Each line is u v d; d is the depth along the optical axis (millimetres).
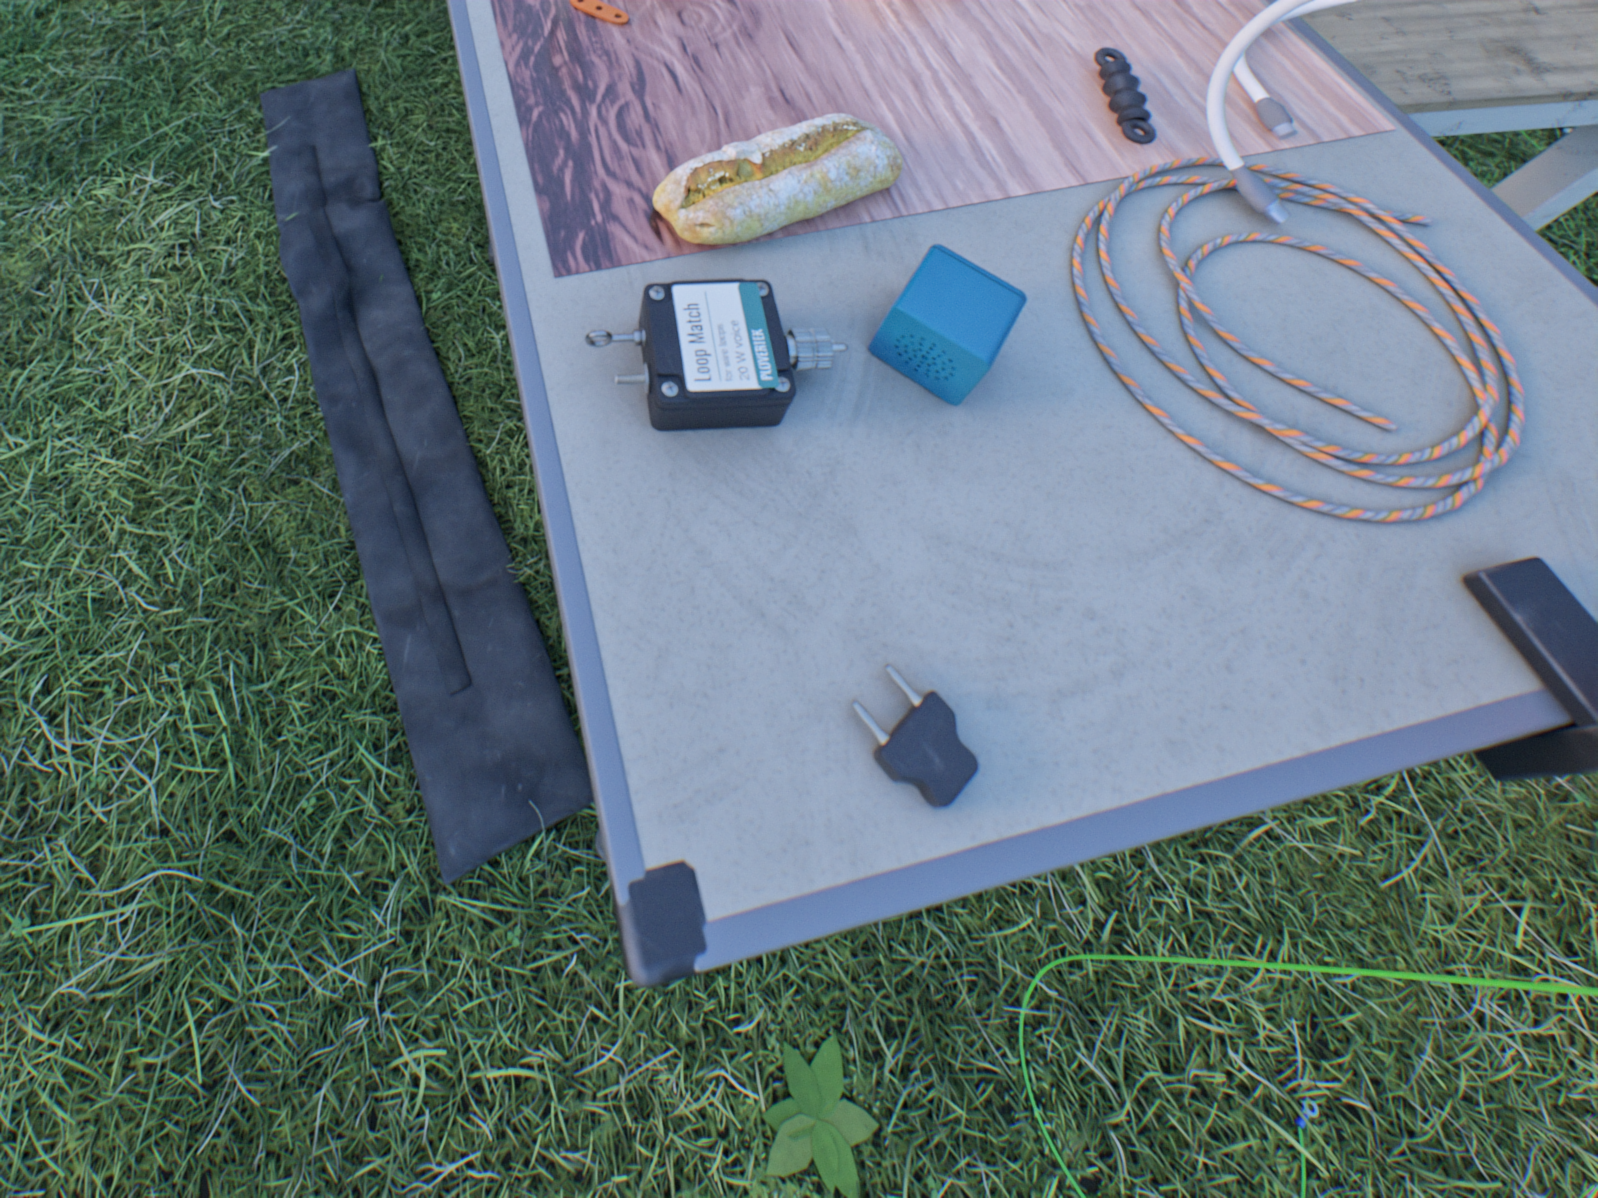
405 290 1242
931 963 797
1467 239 465
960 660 340
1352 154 502
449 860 833
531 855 853
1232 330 431
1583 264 1269
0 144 1425
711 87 533
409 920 823
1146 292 444
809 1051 768
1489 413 397
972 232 467
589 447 393
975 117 518
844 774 317
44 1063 762
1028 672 338
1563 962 807
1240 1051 762
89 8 1634
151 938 815
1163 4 583
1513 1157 731
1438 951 812
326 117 1438
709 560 363
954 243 463
